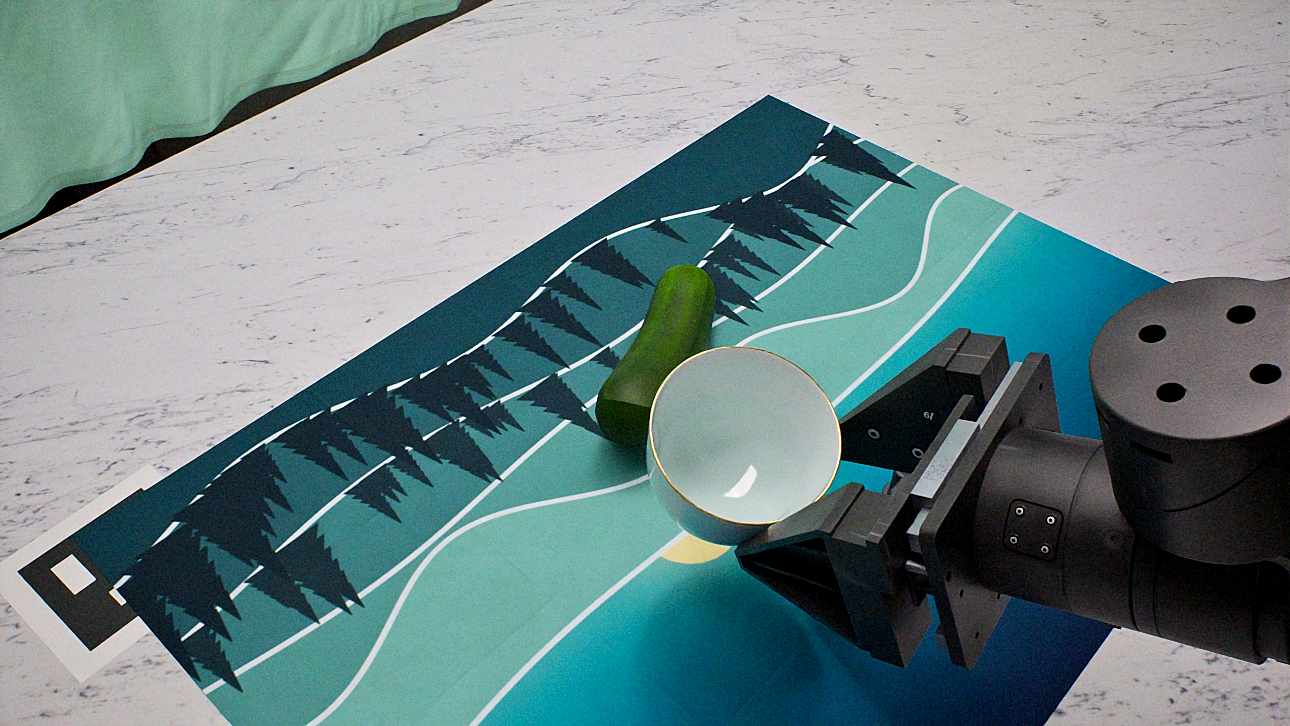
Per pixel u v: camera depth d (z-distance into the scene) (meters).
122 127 0.800
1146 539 0.343
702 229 0.765
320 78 1.349
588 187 0.801
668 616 0.548
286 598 0.556
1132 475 0.305
